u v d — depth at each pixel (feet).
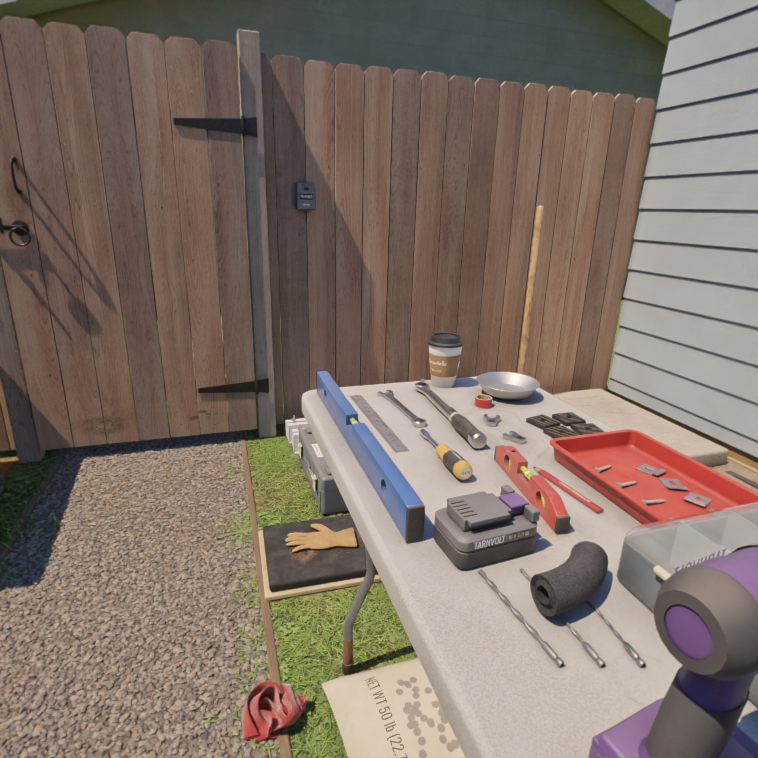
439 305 9.500
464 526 2.078
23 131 6.574
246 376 8.451
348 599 5.310
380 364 9.499
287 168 7.976
